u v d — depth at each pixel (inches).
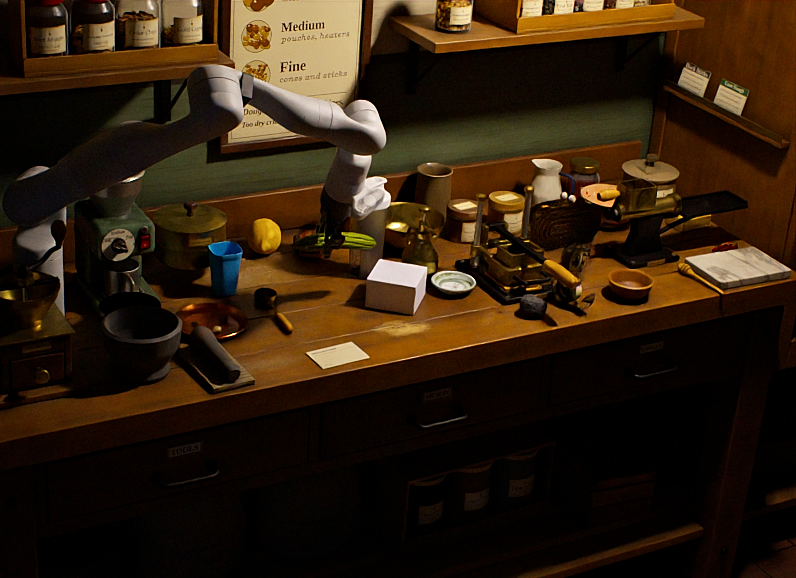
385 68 133.25
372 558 136.64
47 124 119.86
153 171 126.21
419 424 117.39
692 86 144.25
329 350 114.00
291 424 112.55
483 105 140.21
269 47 126.22
